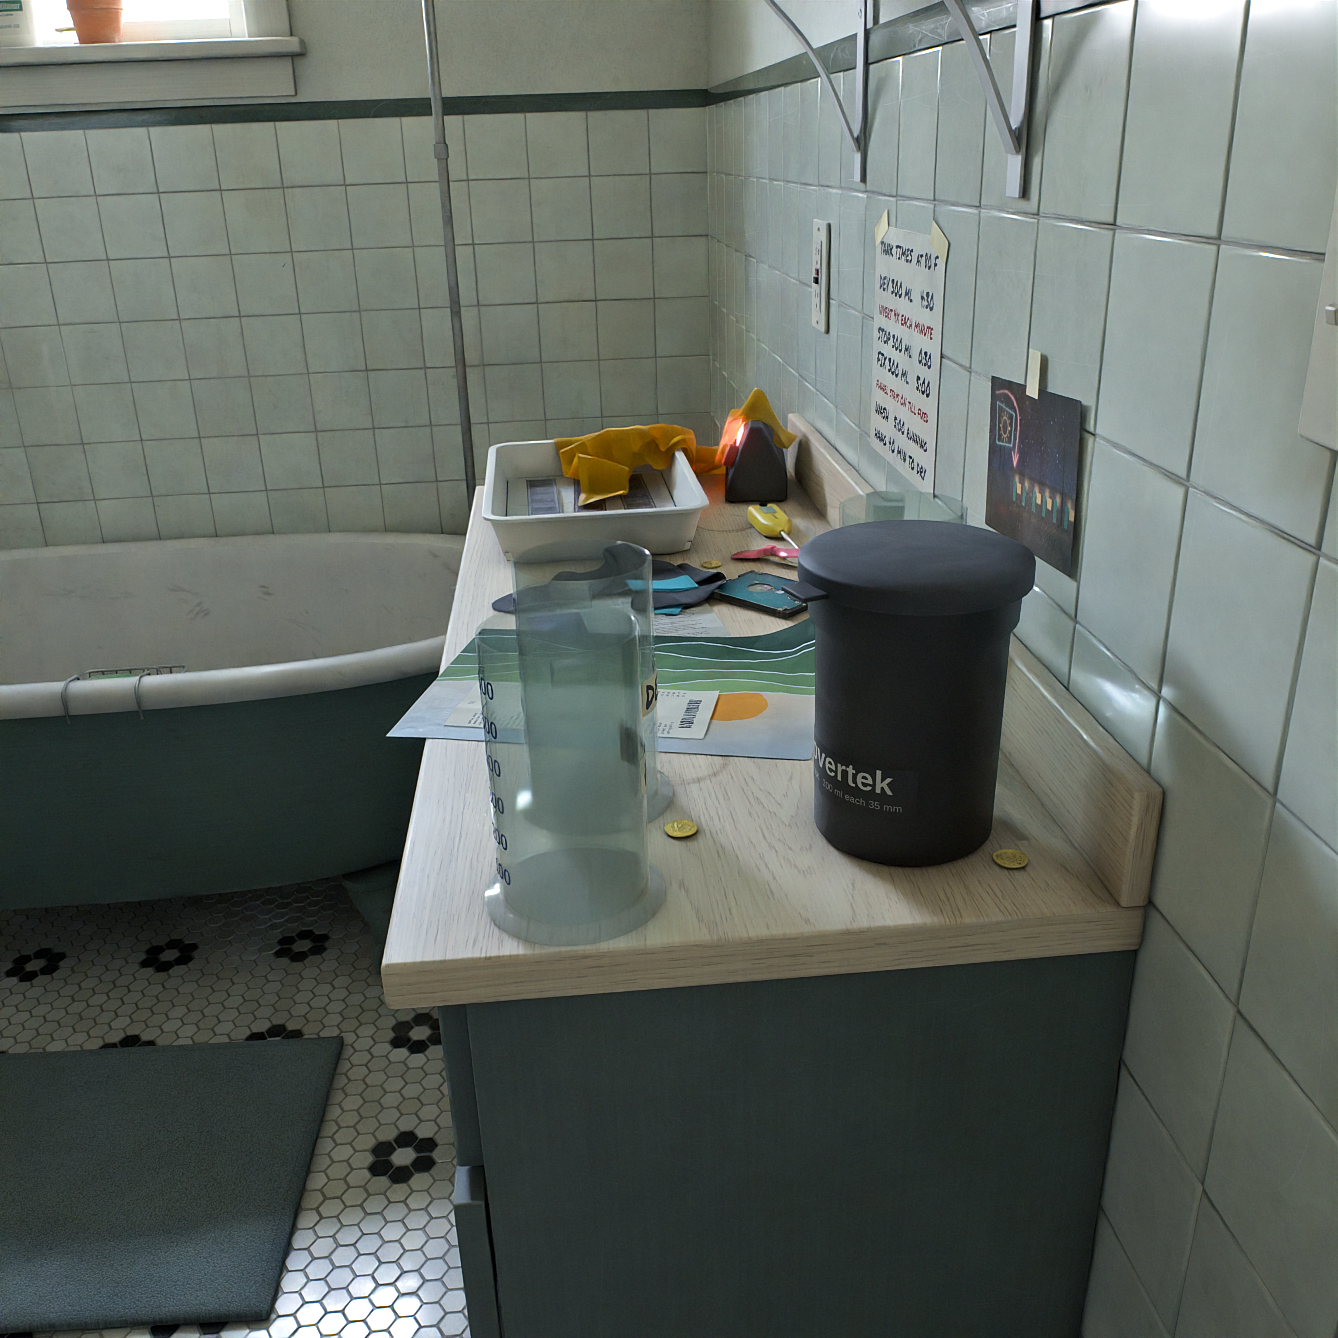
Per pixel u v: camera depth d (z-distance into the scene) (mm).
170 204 2223
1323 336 469
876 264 1130
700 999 659
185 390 2350
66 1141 1729
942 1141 713
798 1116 696
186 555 2379
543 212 2285
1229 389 548
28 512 2411
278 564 2393
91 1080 1840
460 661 999
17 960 2144
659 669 971
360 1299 1488
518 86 2206
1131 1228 705
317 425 2397
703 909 667
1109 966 675
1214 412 562
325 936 2187
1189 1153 630
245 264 2274
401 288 2315
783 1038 674
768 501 1418
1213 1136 604
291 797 1897
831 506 1308
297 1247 1559
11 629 2387
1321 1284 517
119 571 2377
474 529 1349
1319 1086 511
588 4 2165
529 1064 666
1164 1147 658
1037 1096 707
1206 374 567
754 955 644
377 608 2413
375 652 1817
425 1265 1530
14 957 2152
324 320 2324
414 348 2358
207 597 2407
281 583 2406
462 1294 1489
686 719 882
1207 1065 606
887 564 655
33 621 2388
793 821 750
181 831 1891
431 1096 1807
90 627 2406
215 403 2364
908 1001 672
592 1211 710
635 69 2212
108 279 2262
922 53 956
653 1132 692
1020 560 654
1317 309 472
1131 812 634
